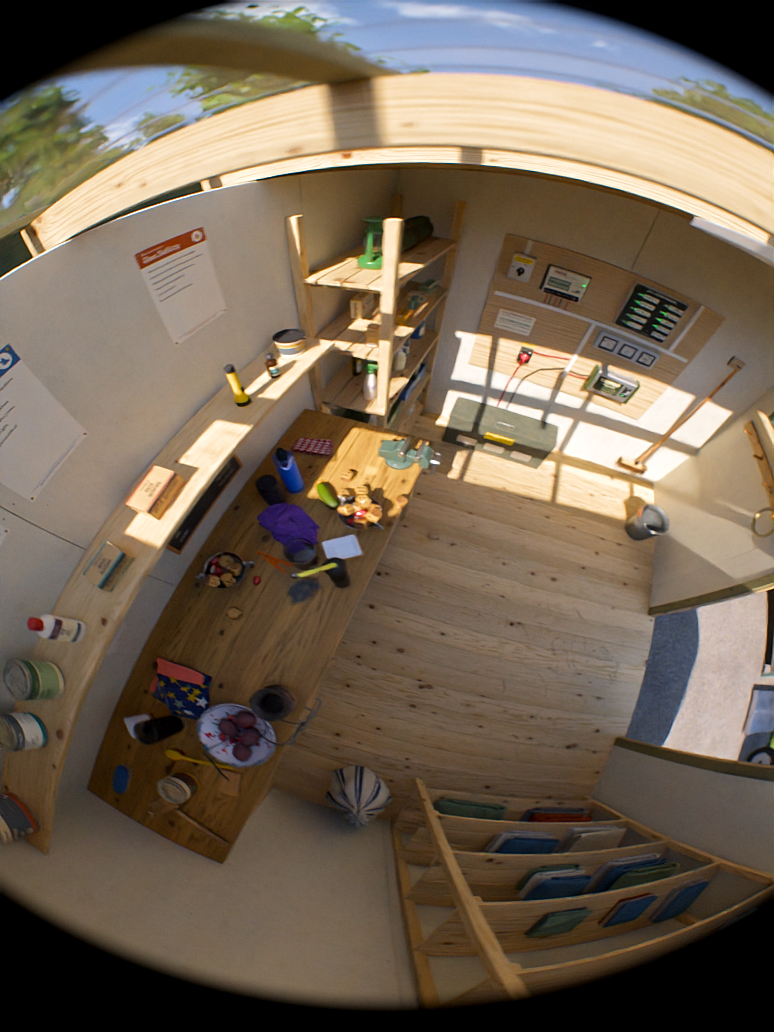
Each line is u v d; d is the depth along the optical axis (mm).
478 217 1192
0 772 245
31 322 318
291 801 1187
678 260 965
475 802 1177
